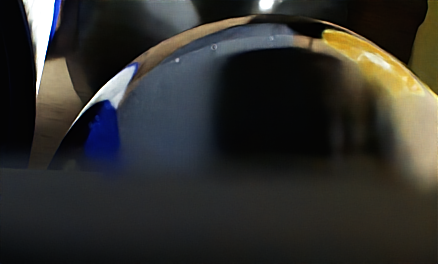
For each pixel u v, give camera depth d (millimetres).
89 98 284
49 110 284
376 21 284
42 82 281
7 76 194
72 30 276
